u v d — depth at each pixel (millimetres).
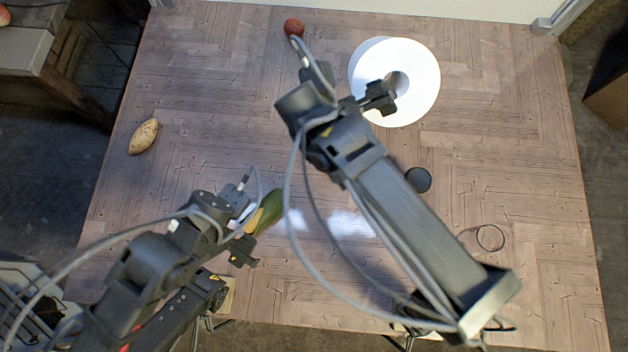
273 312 773
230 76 974
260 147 904
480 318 330
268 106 943
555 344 751
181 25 1033
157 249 397
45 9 1091
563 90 960
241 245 571
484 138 912
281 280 796
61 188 1702
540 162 890
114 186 869
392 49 555
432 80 570
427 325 315
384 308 776
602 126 1813
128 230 381
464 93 957
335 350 1469
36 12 1087
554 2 947
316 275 301
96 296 784
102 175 879
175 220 444
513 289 347
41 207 1671
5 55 1034
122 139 911
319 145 383
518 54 999
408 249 345
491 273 383
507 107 942
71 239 1621
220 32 1024
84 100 1397
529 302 780
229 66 985
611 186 1706
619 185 1707
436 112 937
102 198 859
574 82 1901
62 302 1510
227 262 809
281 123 926
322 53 1000
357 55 639
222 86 964
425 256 357
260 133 917
